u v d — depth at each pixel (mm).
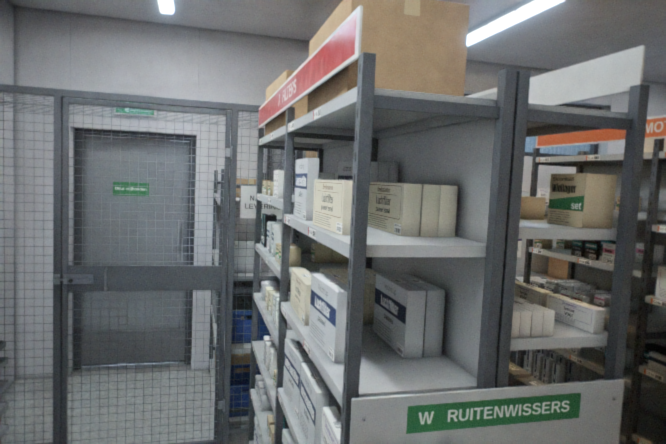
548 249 3493
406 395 1246
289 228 2146
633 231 1397
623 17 3647
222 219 3266
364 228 1194
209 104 3108
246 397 3500
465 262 1480
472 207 1450
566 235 1386
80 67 4187
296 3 3670
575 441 1388
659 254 2986
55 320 2989
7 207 3989
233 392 3320
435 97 1252
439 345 1564
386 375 1397
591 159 3054
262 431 2646
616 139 2868
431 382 1362
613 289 1432
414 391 1307
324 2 3622
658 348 2943
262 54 4556
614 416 1416
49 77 4135
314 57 1619
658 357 2609
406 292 1529
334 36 1387
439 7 1405
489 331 1306
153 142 4571
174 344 4771
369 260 2252
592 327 1463
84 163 4439
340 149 2787
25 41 4069
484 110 1264
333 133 2151
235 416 3490
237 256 3253
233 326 3286
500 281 1302
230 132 3158
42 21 4088
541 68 5293
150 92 4342
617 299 1418
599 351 3259
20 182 4146
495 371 1322
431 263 1691
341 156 2765
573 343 1423
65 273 2984
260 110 2961
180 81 4397
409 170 1882
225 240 3207
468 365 1451
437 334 1559
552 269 5245
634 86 1380
